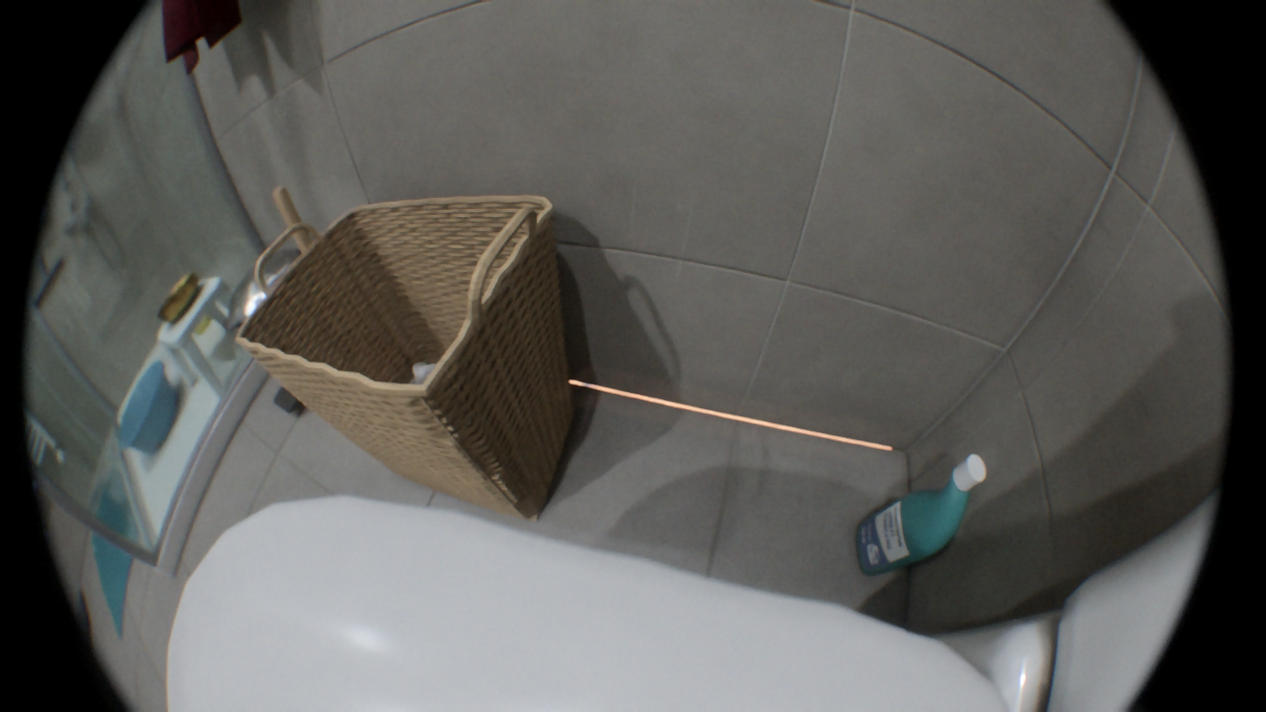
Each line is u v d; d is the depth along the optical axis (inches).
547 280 15.63
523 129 13.26
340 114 13.21
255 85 10.81
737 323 18.76
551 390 19.31
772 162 11.91
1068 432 8.00
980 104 6.62
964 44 5.32
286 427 24.67
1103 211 5.32
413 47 10.32
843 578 18.17
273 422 24.92
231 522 18.48
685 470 23.14
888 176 10.53
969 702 2.28
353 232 16.95
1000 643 4.21
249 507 19.69
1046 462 9.07
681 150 12.62
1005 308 11.94
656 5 8.34
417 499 21.77
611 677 3.38
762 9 7.56
